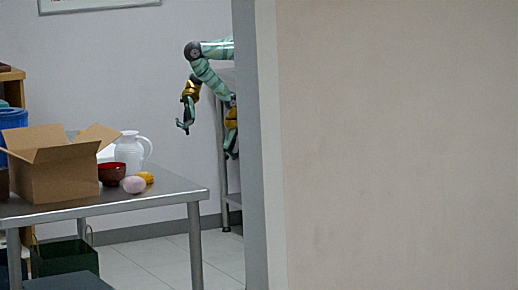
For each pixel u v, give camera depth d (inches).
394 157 119.29
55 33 292.87
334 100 116.34
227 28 307.35
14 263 183.98
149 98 302.81
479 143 122.31
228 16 307.04
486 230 123.87
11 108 206.32
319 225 117.50
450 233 122.51
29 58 291.54
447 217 122.16
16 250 183.84
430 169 120.81
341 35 115.73
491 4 120.74
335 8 115.16
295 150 115.64
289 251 116.78
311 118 115.78
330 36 115.36
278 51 113.77
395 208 120.05
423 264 121.92
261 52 112.87
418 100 119.38
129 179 190.44
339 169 117.45
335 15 115.25
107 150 214.46
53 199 188.95
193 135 307.94
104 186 196.91
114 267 286.51
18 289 184.70
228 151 199.45
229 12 306.99
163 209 307.77
